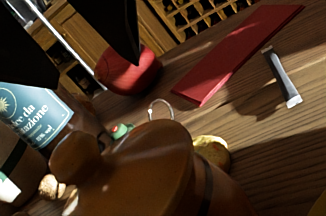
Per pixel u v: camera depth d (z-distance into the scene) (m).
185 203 0.143
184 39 2.365
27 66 0.134
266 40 0.368
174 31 2.285
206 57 0.409
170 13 2.210
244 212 0.172
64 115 0.335
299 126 0.261
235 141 0.285
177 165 0.142
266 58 0.335
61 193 0.378
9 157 0.386
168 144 0.152
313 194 0.217
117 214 0.133
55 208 0.372
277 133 0.268
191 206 0.146
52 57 2.539
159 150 0.150
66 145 0.132
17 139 0.403
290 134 0.260
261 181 0.244
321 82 0.282
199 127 0.324
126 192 0.137
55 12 1.947
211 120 0.321
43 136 0.325
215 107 0.335
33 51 0.139
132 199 0.135
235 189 0.177
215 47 0.415
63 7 1.934
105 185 0.140
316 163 0.231
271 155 0.256
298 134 0.256
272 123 0.278
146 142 0.156
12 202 0.415
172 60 0.466
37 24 1.923
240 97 0.328
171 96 0.394
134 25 0.141
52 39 2.058
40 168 0.440
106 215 0.134
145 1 2.176
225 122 0.309
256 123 0.287
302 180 0.228
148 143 0.155
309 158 0.237
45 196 0.364
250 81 0.333
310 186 0.222
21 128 0.312
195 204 0.148
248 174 0.254
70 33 2.059
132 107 0.432
